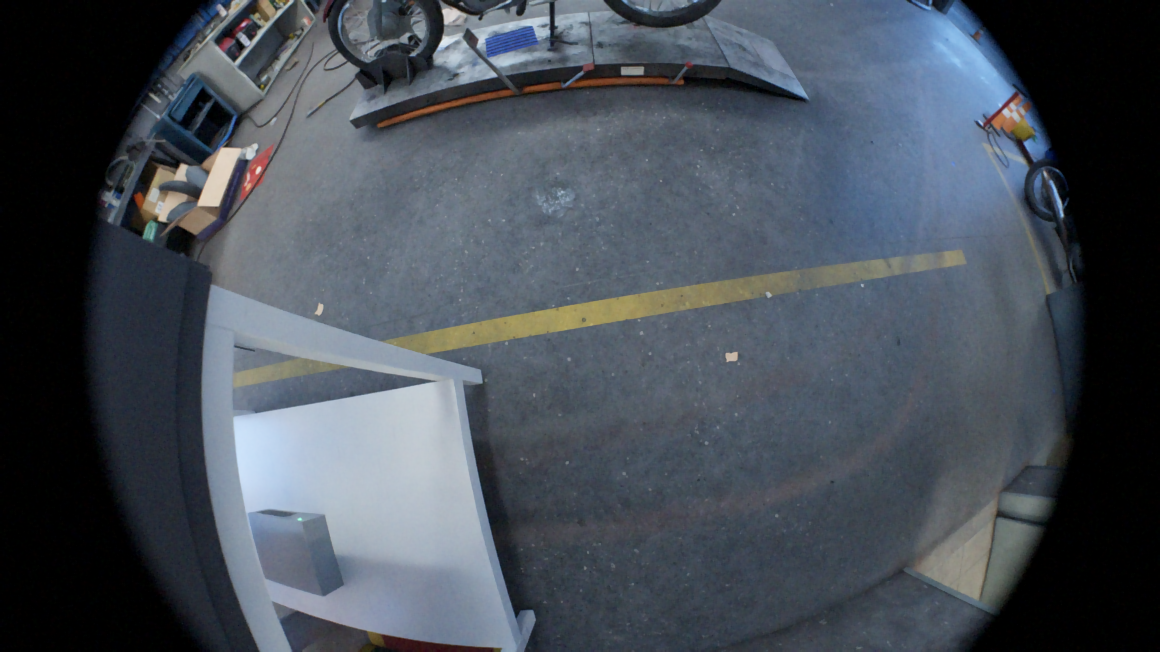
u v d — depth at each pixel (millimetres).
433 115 1373
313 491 790
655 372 1028
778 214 1111
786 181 1140
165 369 143
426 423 813
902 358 948
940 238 1029
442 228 1206
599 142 1236
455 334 1106
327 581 657
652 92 1289
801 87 1236
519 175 1229
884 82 1276
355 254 1227
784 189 1133
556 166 1224
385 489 781
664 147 1209
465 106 1363
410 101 1249
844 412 937
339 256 1236
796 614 785
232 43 1234
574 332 1075
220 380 215
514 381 1057
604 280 1105
